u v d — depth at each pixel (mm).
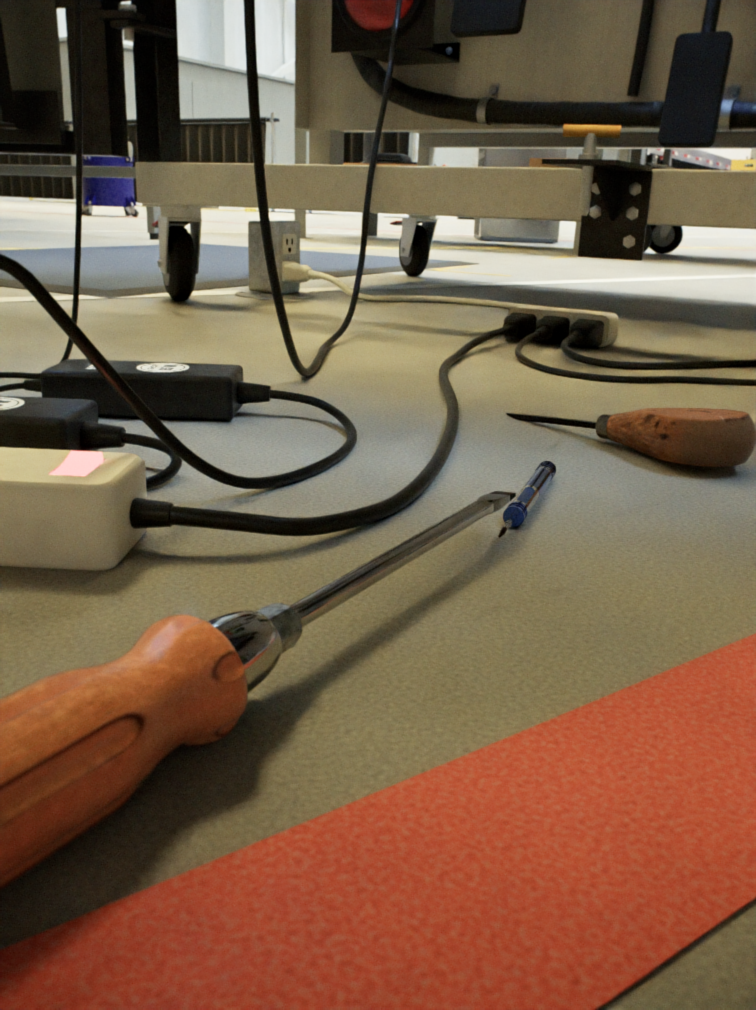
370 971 175
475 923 187
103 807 201
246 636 250
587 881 200
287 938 182
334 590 296
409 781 232
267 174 1068
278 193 1067
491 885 198
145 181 1163
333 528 394
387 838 211
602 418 573
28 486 348
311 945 180
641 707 271
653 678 288
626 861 207
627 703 273
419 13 1131
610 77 1160
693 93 1000
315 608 286
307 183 1043
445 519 363
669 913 192
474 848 209
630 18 1131
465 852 208
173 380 589
